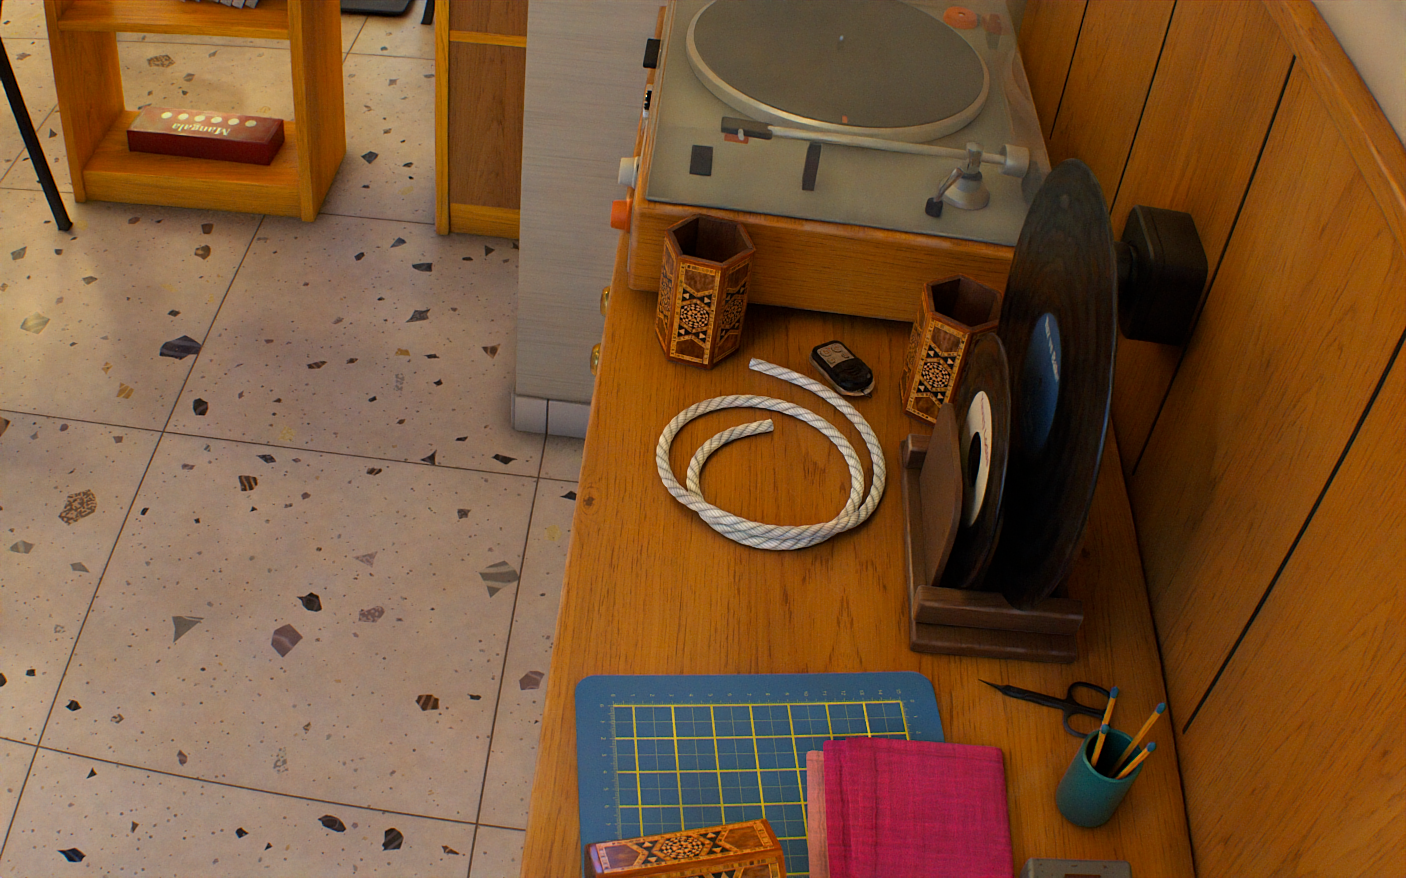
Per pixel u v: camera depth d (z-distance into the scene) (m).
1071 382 0.847
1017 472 0.954
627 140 1.823
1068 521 0.820
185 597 1.873
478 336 2.333
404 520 2.025
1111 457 1.124
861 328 1.209
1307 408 0.785
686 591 0.979
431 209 2.578
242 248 2.443
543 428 2.175
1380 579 0.668
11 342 2.204
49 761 1.646
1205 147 0.995
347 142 2.716
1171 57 1.083
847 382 1.139
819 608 0.980
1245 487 0.867
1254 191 0.895
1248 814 0.785
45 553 1.893
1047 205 0.945
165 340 2.248
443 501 2.060
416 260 2.464
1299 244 0.816
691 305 1.108
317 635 1.857
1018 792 0.882
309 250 2.456
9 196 2.499
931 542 0.991
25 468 2.005
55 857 1.547
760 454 1.085
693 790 0.860
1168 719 0.935
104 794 1.626
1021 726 0.921
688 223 1.116
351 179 2.625
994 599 0.957
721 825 0.781
